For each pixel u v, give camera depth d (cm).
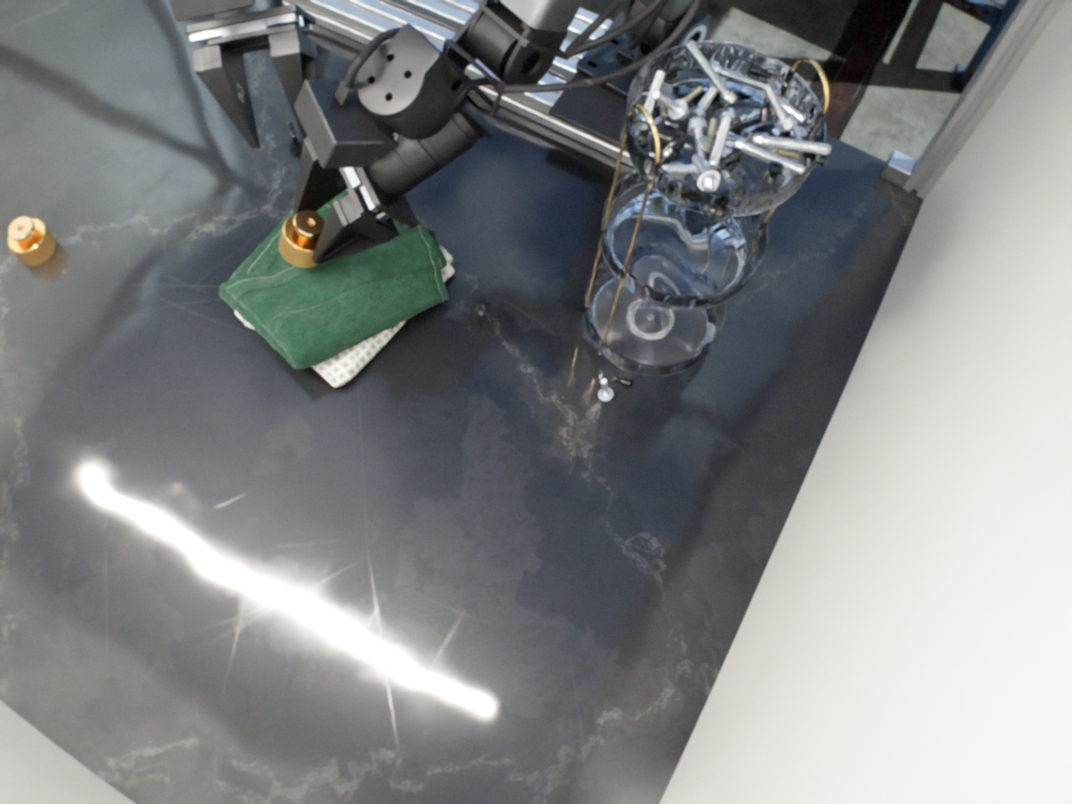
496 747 73.3
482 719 74.2
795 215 96.7
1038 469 35.0
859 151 100.8
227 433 83.5
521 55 69.1
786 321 91.2
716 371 88.5
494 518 81.2
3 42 103.3
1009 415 41.4
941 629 36.8
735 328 90.6
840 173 99.4
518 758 73.1
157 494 80.8
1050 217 48.7
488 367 87.5
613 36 71.1
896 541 48.8
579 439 84.8
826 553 62.4
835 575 57.3
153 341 87.0
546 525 81.2
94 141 96.8
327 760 72.3
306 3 102.3
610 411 86.2
